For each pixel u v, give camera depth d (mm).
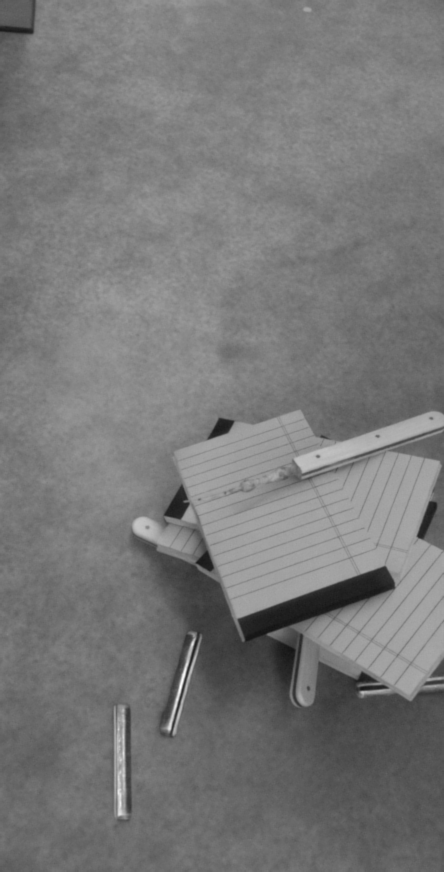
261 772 475
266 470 498
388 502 476
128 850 450
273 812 467
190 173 662
